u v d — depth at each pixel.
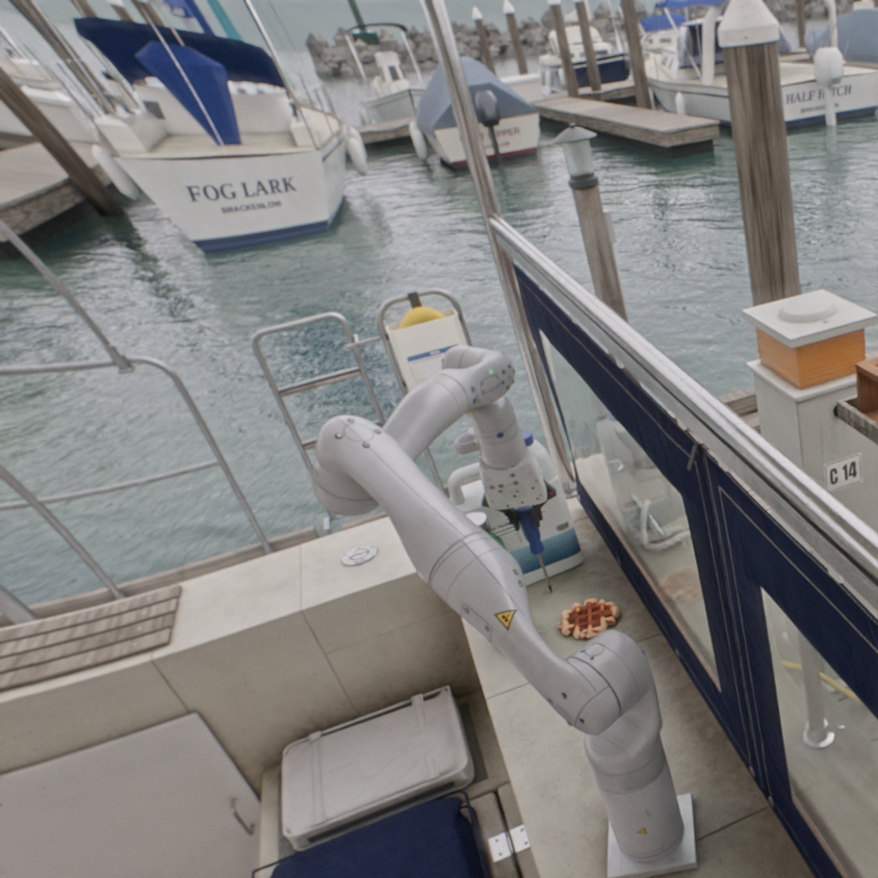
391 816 1.614
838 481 2.161
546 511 1.637
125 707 1.638
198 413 3.105
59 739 1.620
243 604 1.745
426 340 3.242
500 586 0.952
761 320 2.017
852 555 0.569
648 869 1.096
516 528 1.544
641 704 0.997
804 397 1.977
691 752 1.278
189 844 1.827
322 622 1.739
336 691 1.829
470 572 0.953
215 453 3.194
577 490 1.883
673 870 1.102
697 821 1.171
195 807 1.790
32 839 1.685
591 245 3.301
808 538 0.639
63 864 1.734
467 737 1.857
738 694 1.094
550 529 1.659
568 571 1.723
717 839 1.143
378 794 1.665
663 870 1.099
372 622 1.790
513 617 0.941
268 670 1.734
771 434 2.217
